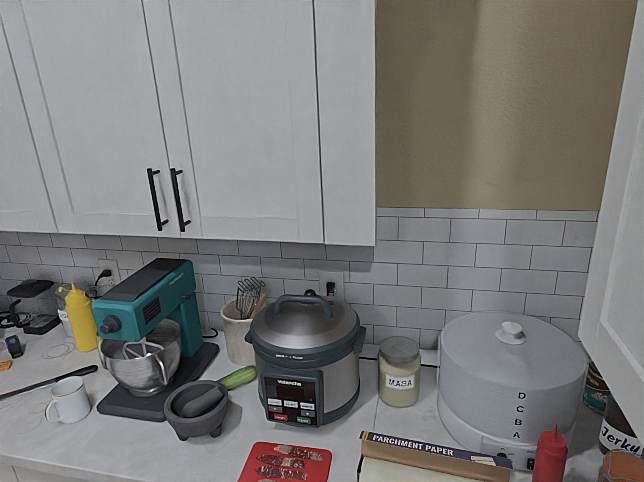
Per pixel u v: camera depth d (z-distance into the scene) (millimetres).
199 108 997
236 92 965
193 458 1061
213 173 1045
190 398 1173
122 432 1152
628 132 493
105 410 1202
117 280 1631
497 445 962
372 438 950
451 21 1106
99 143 1089
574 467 986
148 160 1065
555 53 1078
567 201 1189
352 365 1131
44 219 1202
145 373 1162
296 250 1422
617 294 524
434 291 1361
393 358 1141
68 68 1038
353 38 867
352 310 1193
